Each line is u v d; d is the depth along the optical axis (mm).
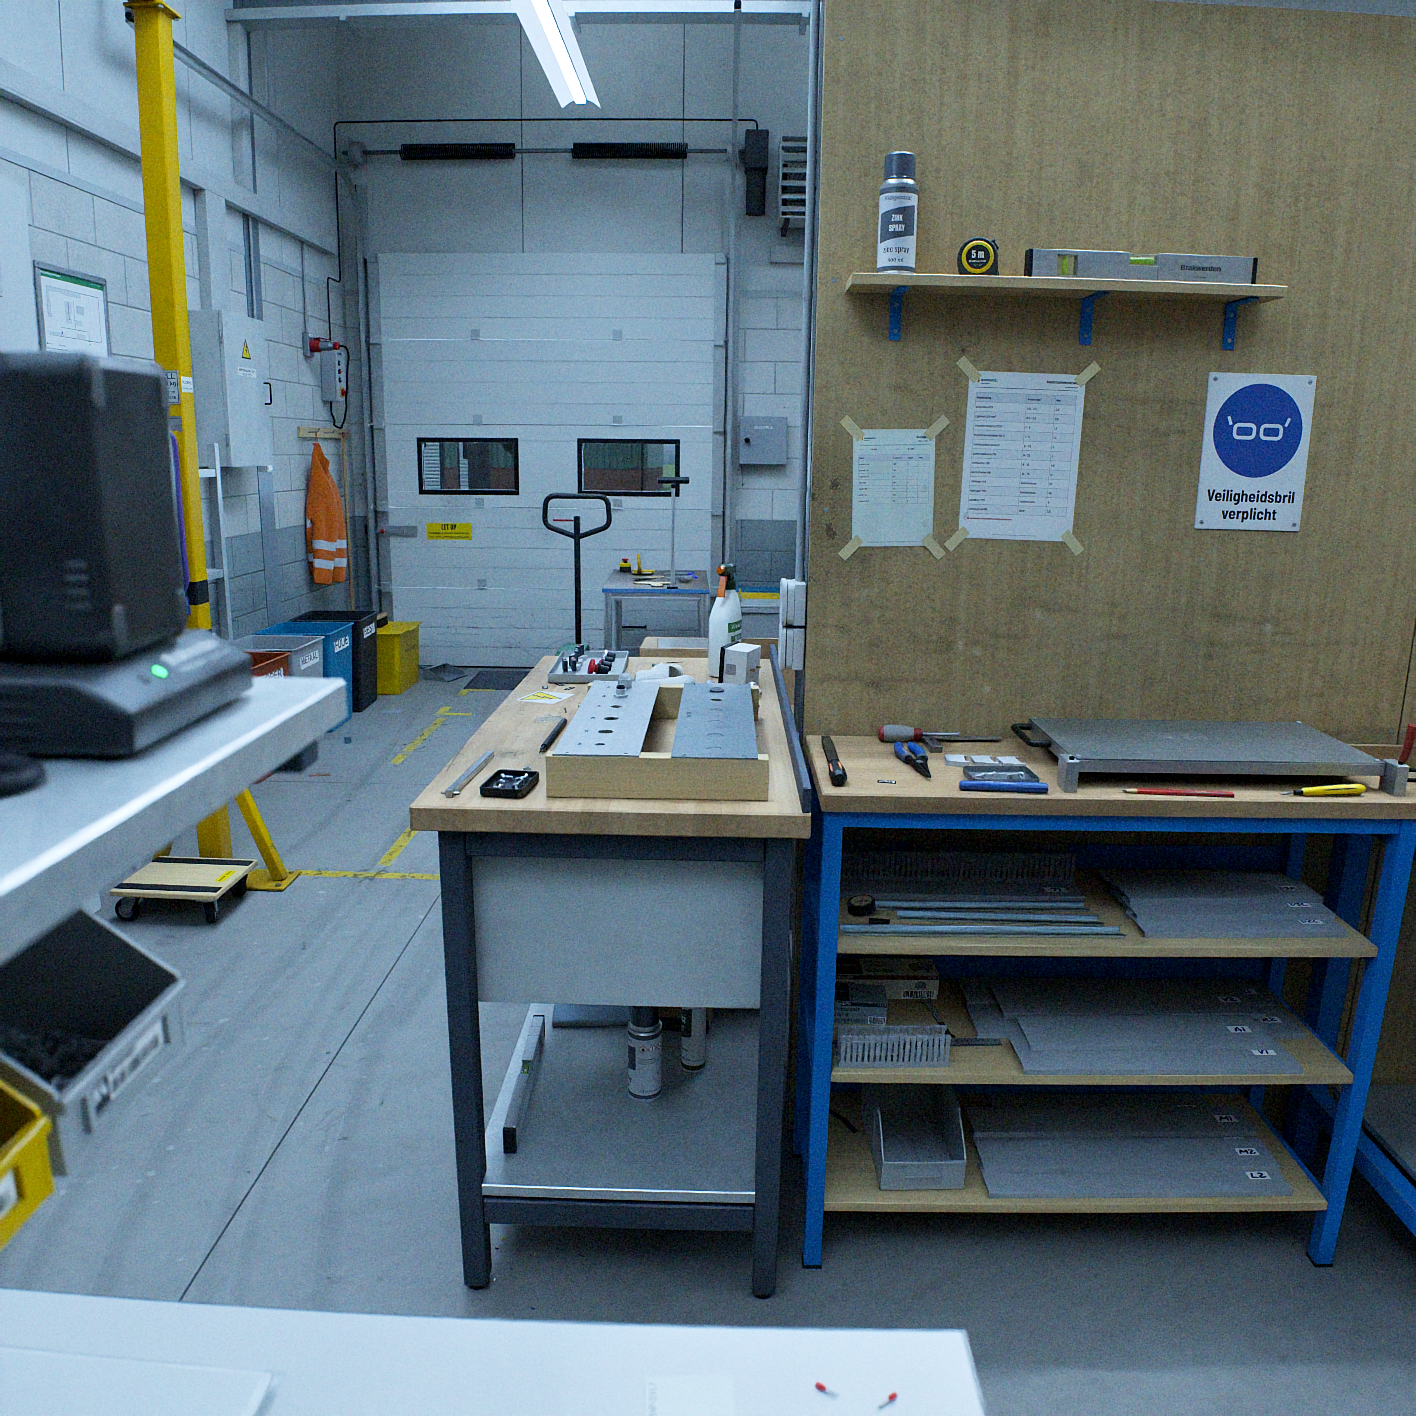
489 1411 575
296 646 5293
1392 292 1845
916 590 1985
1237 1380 1634
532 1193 1776
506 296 6657
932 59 1780
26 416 390
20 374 386
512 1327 635
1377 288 1844
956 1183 1888
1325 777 1789
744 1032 2271
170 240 3085
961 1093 2191
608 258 6594
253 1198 2038
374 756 5080
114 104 4061
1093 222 1833
